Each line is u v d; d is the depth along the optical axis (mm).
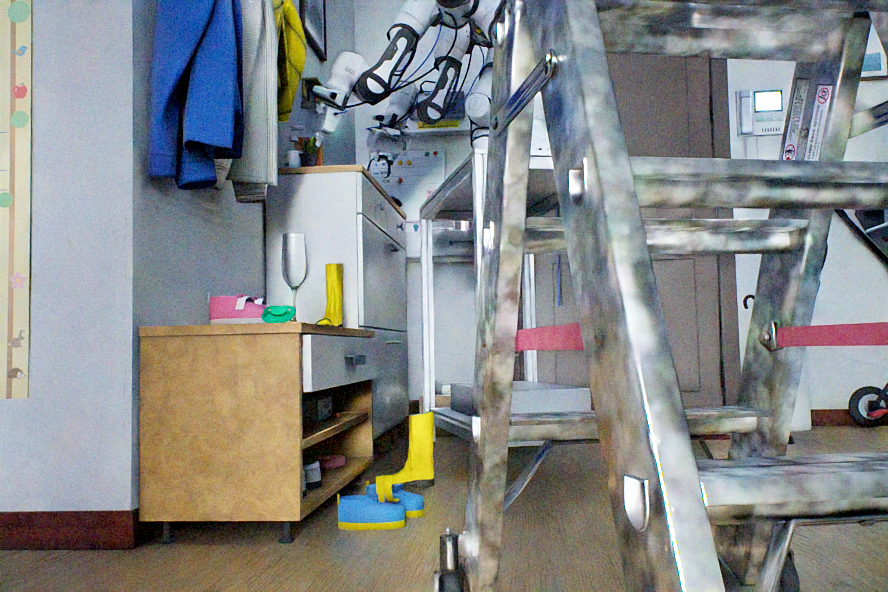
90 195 1588
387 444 3108
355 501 1637
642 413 516
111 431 1552
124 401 1553
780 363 1010
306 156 2385
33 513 1545
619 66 3681
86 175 1591
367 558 1413
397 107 2918
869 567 1305
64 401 1565
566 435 1018
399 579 1280
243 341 1546
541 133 2392
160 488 1544
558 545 1476
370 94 2414
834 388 3491
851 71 900
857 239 3522
